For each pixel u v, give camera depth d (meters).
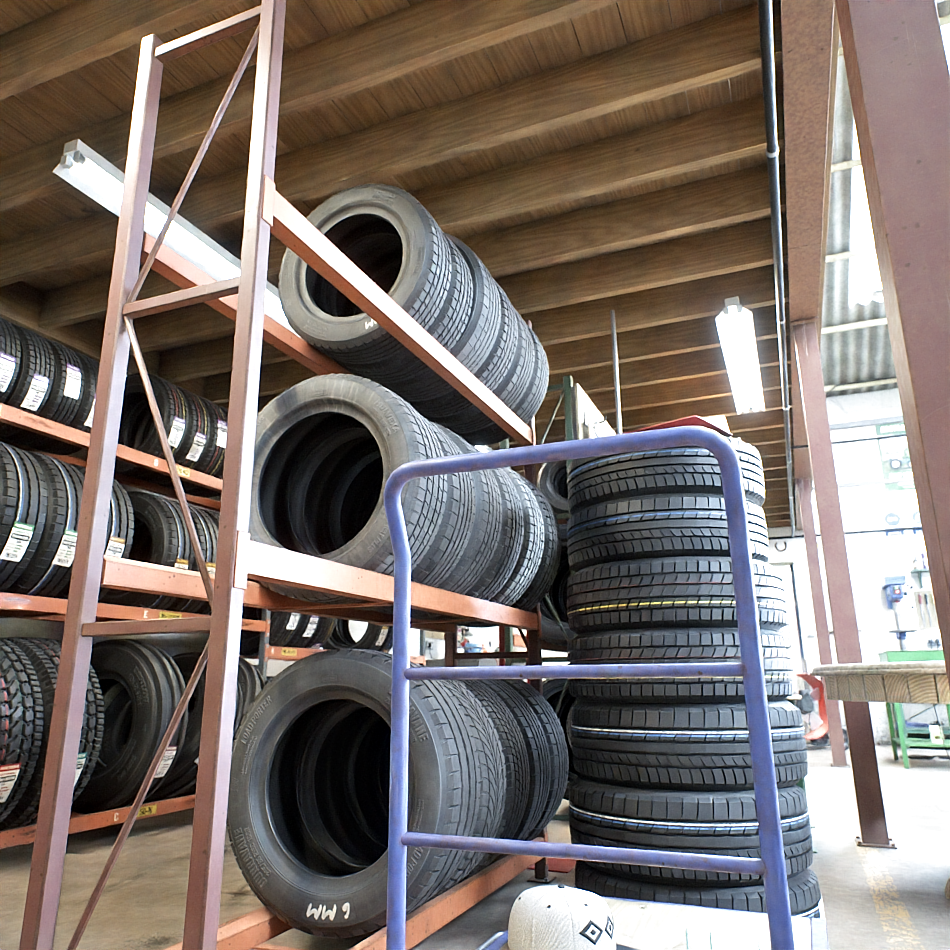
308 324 2.250
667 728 1.885
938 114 0.974
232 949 1.711
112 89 2.662
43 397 3.247
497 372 2.665
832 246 7.472
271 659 5.042
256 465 2.047
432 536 1.943
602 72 2.493
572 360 4.520
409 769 1.815
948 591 0.844
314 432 2.208
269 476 2.208
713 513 2.025
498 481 2.422
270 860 1.867
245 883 2.665
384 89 2.665
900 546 8.706
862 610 8.695
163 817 4.022
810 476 6.750
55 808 1.357
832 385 9.182
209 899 1.202
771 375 4.849
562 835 3.452
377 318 2.012
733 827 1.792
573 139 2.916
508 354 2.679
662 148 2.798
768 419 5.582
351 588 1.688
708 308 3.850
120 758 3.463
